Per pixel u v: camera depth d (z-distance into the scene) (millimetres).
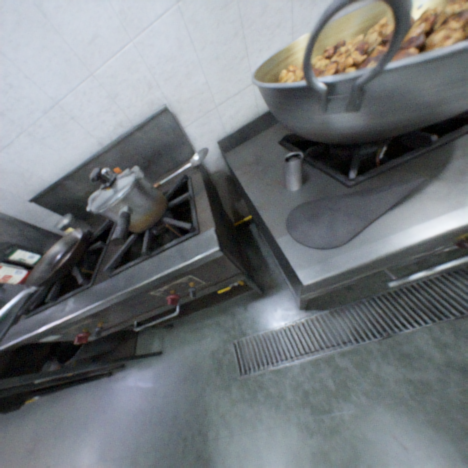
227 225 666
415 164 341
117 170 455
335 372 714
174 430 837
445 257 779
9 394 704
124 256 1018
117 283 429
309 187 431
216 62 586
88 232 732
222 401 822
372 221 296
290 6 527
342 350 745
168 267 379
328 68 378
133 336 992
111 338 950
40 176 731
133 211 424
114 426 969
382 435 578
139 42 508
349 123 282
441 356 621
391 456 548
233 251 500
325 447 614
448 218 263
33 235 761
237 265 498
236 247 611
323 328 887
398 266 713
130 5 454
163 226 544
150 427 889
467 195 270
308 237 339
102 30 474
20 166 683
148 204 447
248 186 552
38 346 900
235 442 721
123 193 384
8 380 521
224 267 471
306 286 303
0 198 762
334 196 364
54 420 1160
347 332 774
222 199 1125
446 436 528
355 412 631
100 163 710
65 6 431
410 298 759
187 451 770
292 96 289
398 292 779
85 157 717
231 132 775
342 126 295
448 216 265
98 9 446
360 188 364
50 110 576
